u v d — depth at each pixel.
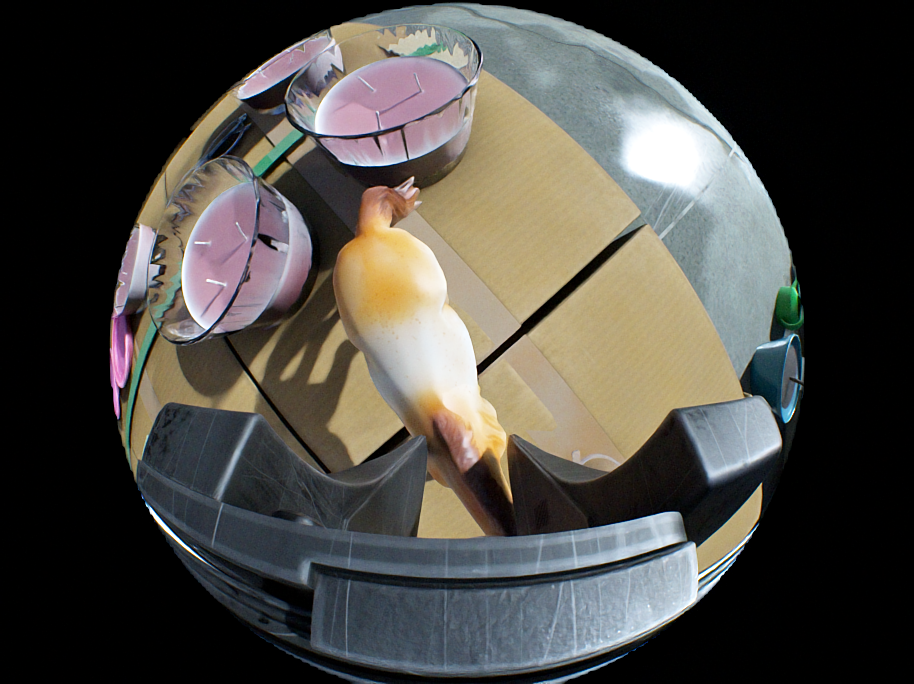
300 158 0.256
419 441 0.126
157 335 0.273
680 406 0.266
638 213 0.254
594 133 0.858
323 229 0.262
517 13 0.794
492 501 0.124
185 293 0.205
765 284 0.871
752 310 0.883
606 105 0.845
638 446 0.269
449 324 0.149
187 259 0.204
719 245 0.872
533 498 0.090
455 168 0.255
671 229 0.876
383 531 0.072
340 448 0.274
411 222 0.259
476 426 0.143
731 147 0.818
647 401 0.266
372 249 0.143
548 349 0.266
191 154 0.255
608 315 0.262
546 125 0.250
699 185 0.856
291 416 0.274
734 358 0.899
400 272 0.138
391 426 0.271
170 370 0.275
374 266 0.140
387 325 0.138
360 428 0.272
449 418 0.141
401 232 0.152
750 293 0.879
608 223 0.256
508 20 0.808
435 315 0.142
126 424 0.273
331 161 0.256
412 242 0.149
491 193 0.257
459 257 0.260
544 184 0.255
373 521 0.065
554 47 0.823
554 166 0.253
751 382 0.889
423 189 0.257
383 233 0.148
